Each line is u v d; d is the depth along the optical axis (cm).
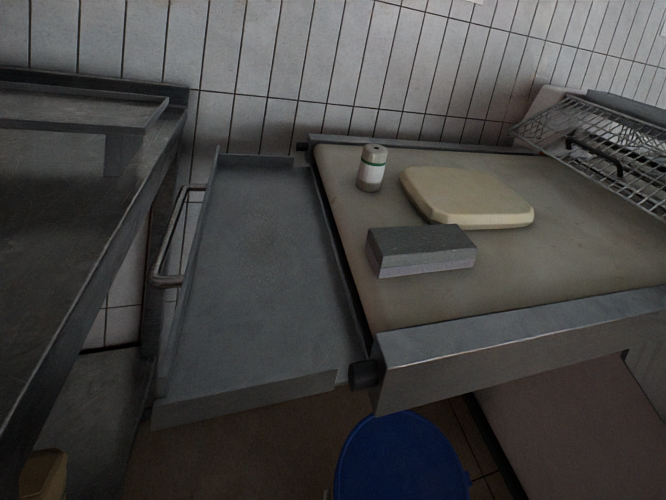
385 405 34.6
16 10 69.4
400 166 80.6
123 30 76.7
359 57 97.8
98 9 74.1
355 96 100.5
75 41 74.1
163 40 79.8
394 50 101.1
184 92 81.8
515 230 64.4
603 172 108.2
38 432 29.8
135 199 48.1
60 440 73.0
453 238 52.0
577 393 80.8
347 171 72.4
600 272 57.5
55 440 72.8
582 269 57.2
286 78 92.0
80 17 73.4
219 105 87.8
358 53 97.4
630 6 131.0
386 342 36.0
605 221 76.2
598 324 45.4
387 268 45.4
